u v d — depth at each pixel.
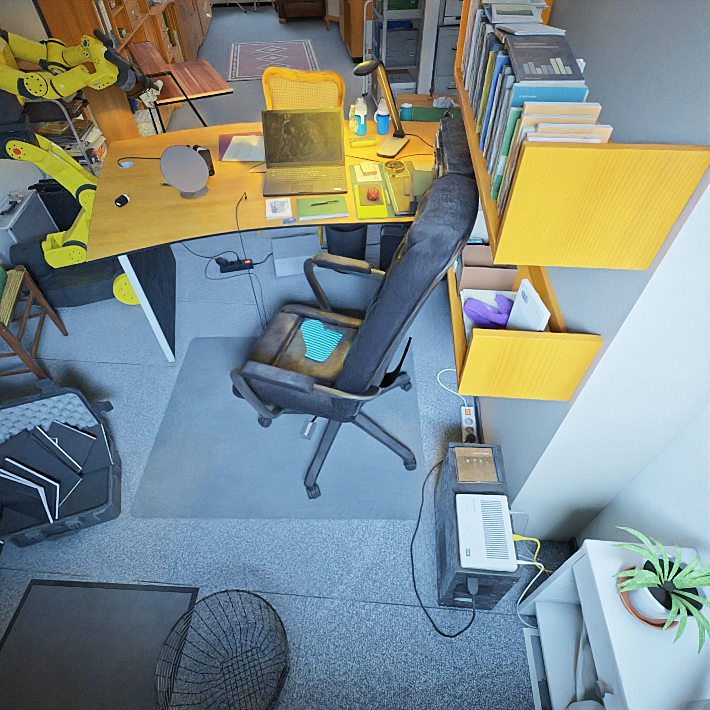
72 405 1.686
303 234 3.090
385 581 1.594
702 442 1.028
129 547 1.682
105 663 1.433
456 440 1.979
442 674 1.410
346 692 1.381
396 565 1.630
